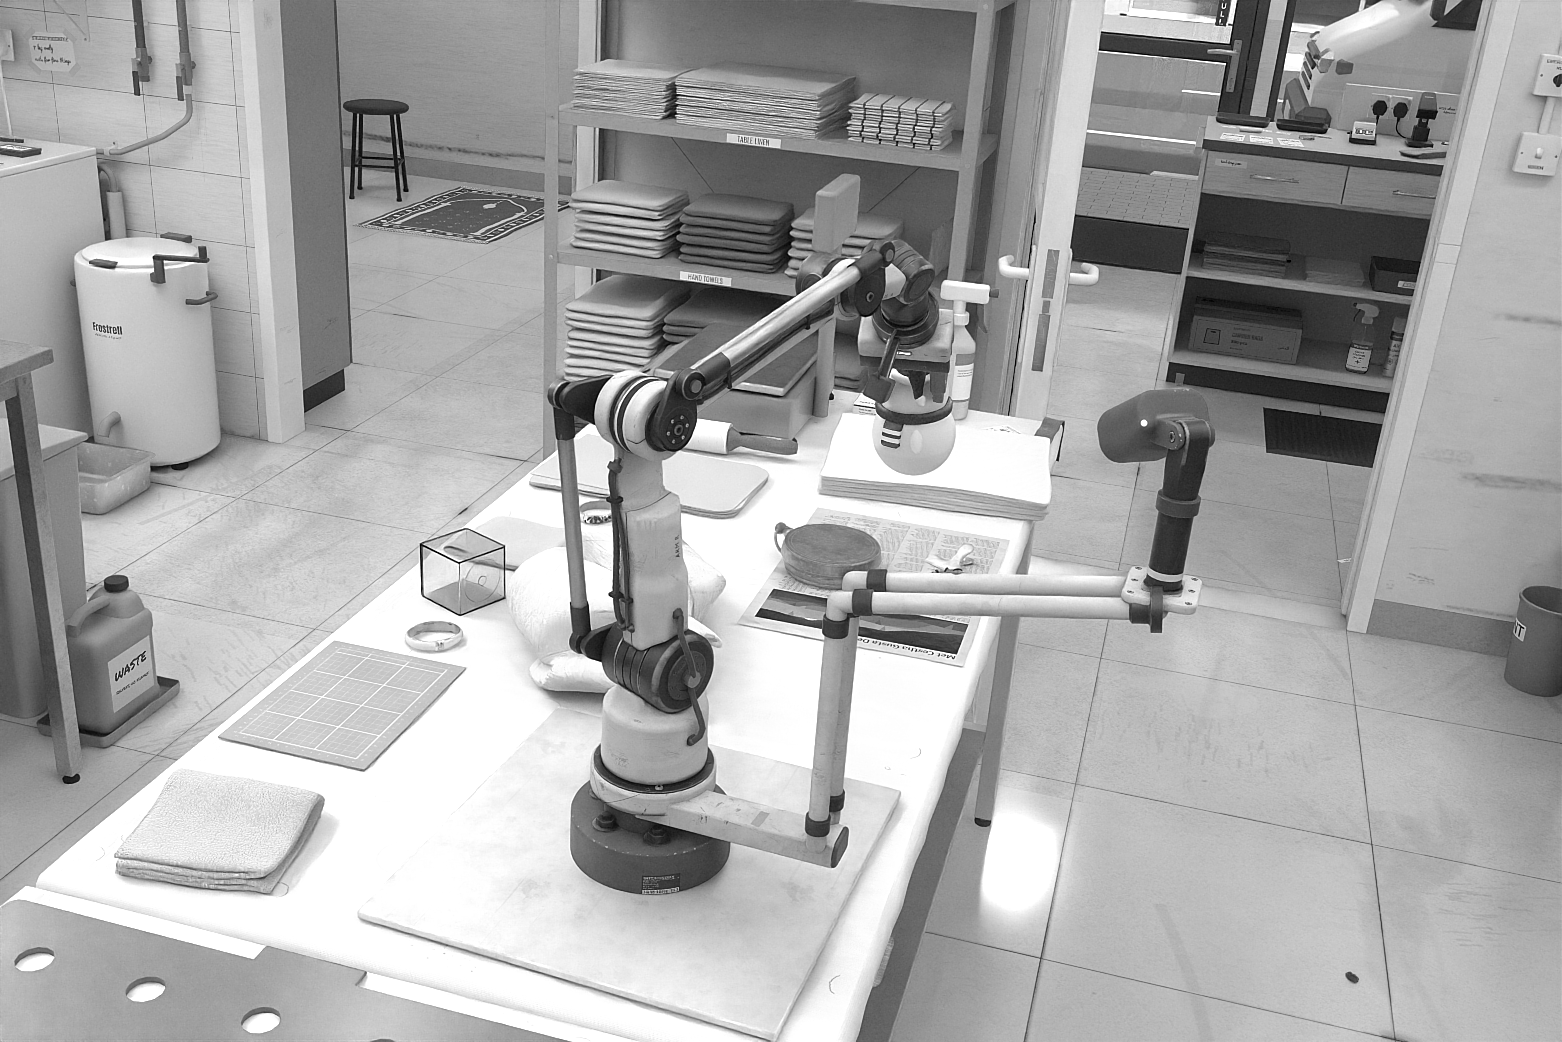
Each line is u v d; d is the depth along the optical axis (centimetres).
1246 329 588.3
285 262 461.5
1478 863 313.2
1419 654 397.1
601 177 413.7
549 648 180.9
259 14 428.6
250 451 469.3
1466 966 282.9
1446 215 363.3
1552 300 364.4
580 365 396.2
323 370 507.9
